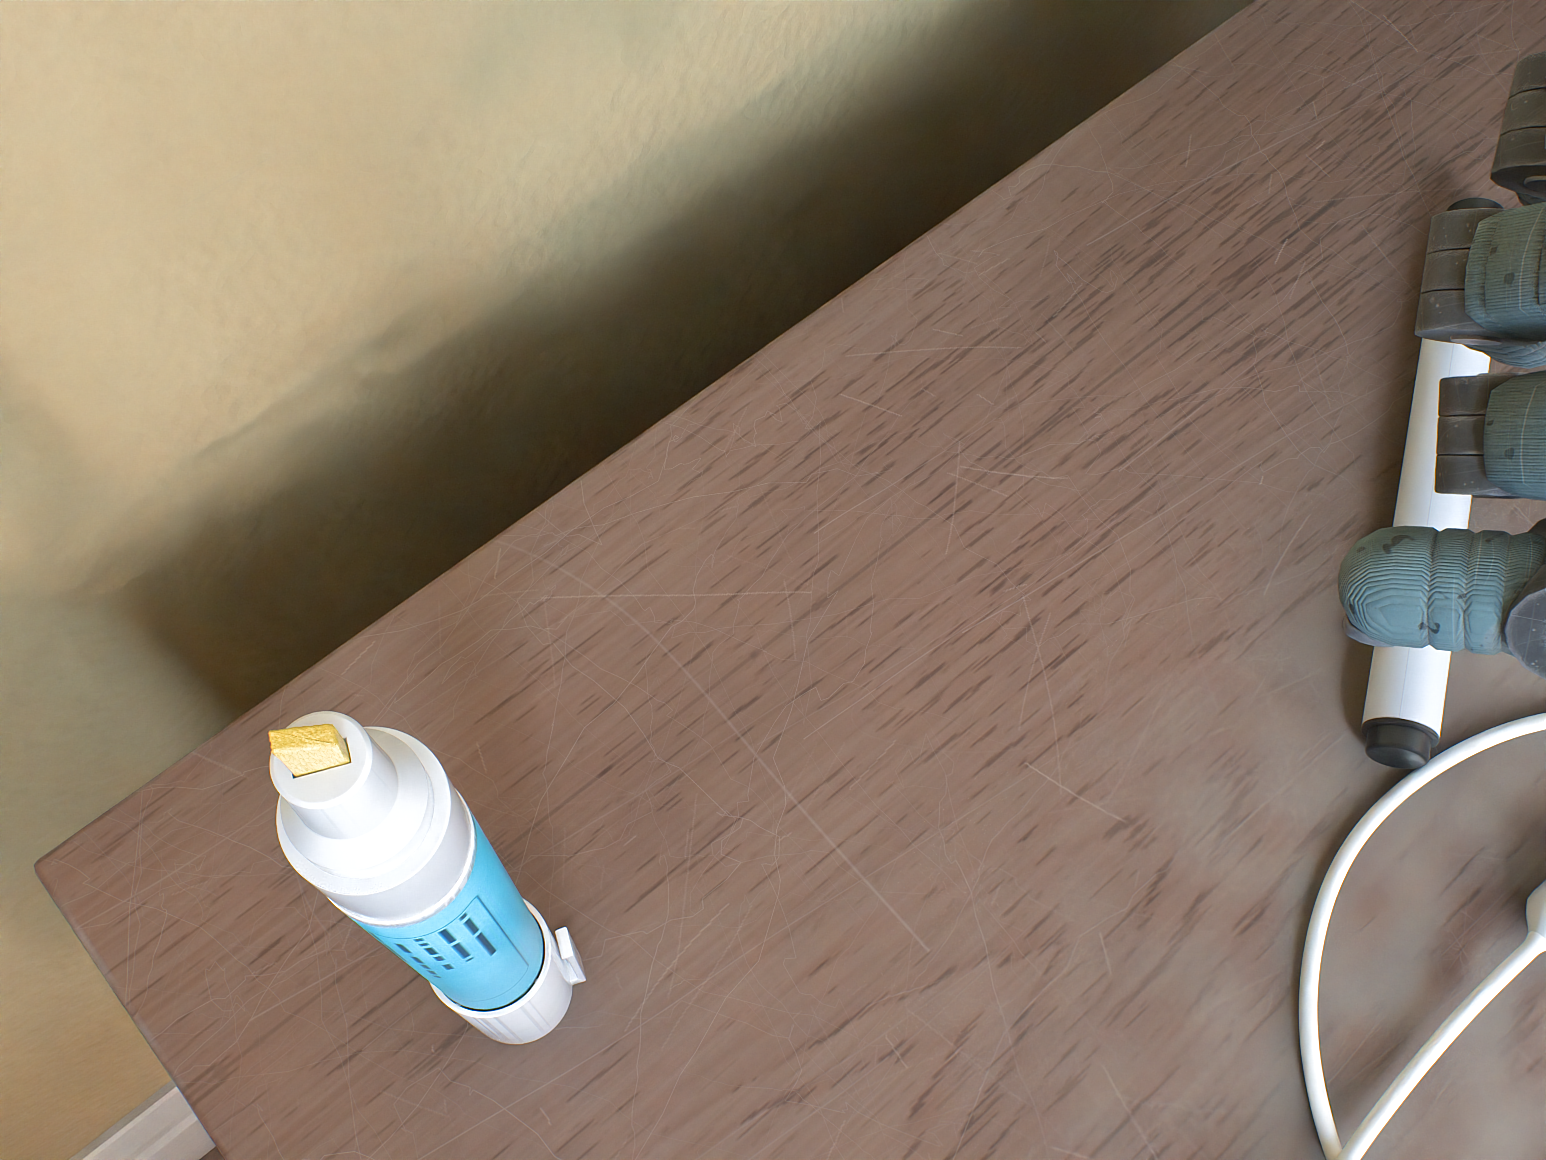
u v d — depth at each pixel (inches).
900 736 11.87
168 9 9.98
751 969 11.11
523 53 12.77
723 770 11.70
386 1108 10.62
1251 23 14.99
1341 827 11.73
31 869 17.84
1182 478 12.90
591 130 14.29
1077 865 11.52
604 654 12.04
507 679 11.93
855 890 11.37
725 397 13.03
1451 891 11.56
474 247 14.42
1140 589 12.47
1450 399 7.78
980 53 18.69
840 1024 10.98
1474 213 7.70
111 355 12.11
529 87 13.17
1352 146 14.42
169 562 14.93
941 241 13.78
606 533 12.47
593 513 12.54
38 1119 24.58
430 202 13.44
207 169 11.30
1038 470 12.87
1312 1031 10.94
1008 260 13.73
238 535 15.42
